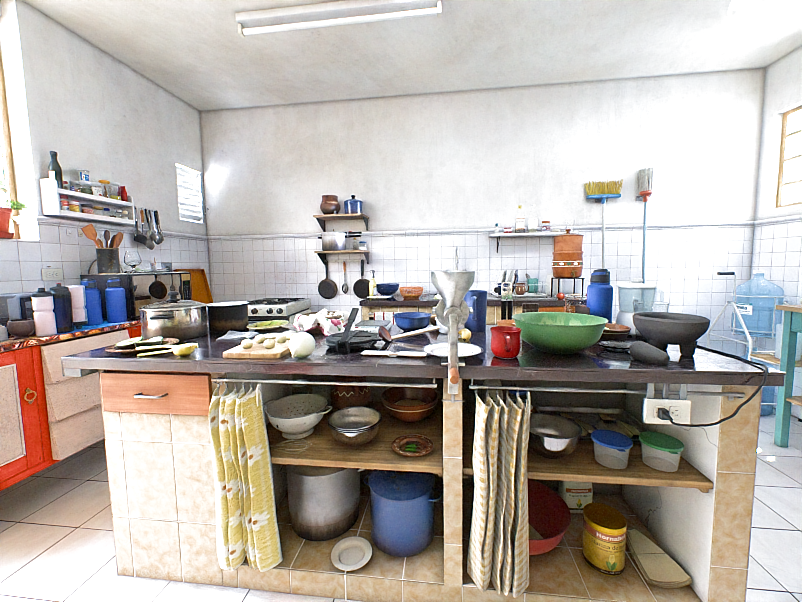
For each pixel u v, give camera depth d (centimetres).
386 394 154.3
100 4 201.8
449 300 99.4
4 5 195.9
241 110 335.6
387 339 135.2
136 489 127.1
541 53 255.4
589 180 302.5
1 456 150.5
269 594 123.0
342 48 246.0
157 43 237.5
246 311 168.7
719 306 297.8
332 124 325.9
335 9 202.5
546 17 218.0
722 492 101.9
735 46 250.5
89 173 235.1
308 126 328.9
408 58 259.1
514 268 316.1
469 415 151.1
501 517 105.0
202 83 289.7
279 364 109.2
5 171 205.2
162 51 246.3
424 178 319.8
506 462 102.8
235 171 341.7
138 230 266.9
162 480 125.4
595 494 158.4
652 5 209.2
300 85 295.3
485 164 312.0
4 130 200.3
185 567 127.4
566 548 128.7
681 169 292.8
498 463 107.8
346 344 116.6
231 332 153.5
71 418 176.8
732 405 99.5
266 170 337.7
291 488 135.2
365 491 163.0
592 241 305.8
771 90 274.2
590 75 286.4
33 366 162.2
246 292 350.7
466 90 308.0
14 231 204.8
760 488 176.1
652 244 300.0
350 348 120.3
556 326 105.8
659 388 129.2
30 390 159.5
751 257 291.4
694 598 108.9
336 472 132.0
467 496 158.3
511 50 251.2
